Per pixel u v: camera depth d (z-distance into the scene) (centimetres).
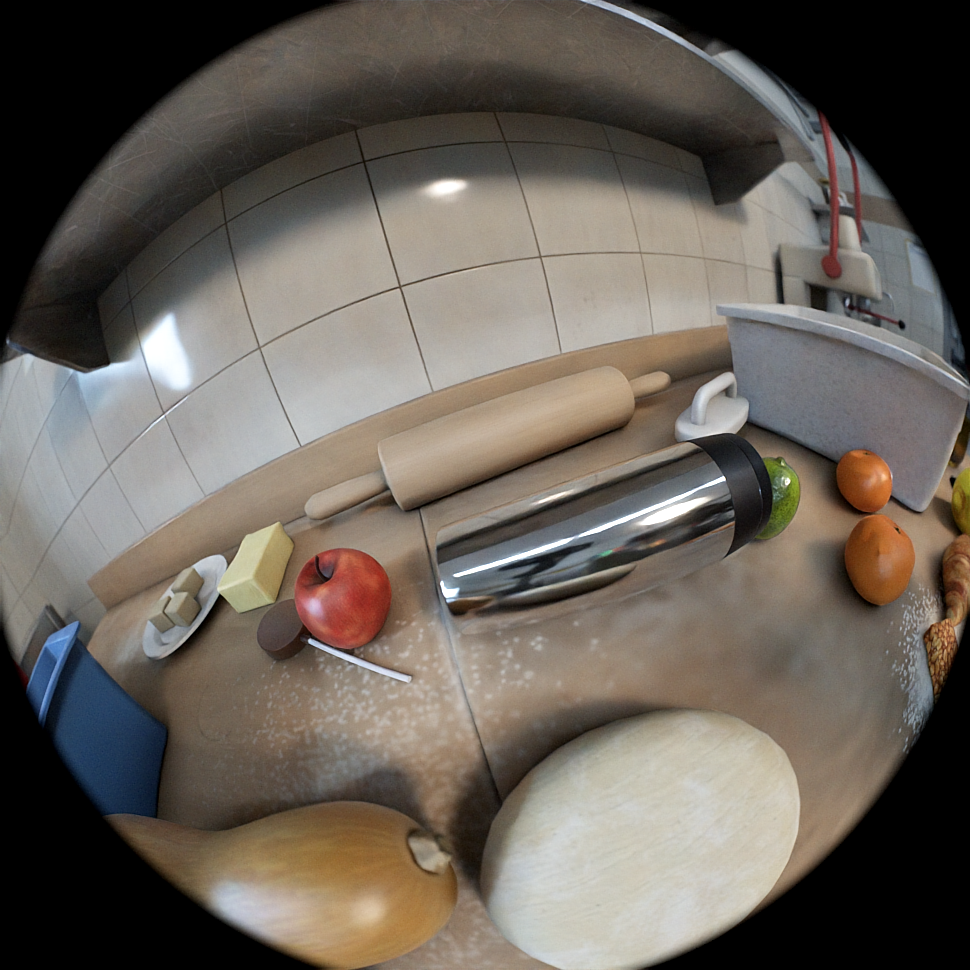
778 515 14.0
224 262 23.2
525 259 35.4
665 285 41.8
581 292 39.5
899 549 5.6
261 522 37.5
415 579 24.3
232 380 31.0
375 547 29.3
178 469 32.3
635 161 29.0
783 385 22.3
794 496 13.3
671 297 43.2
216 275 23.6
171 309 22.5
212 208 18.1
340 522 35.3
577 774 7.6
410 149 23.5
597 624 16.9
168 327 23.4
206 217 18.4
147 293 19.2
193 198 14.5
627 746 7.9
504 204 30.7
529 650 16.7
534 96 18.0
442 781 10.8
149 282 18.6
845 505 14.5
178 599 22.8
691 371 47.5
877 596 6.7
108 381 20.9
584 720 12.2
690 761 6.3
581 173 29.7
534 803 7.0
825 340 14.5
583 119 23.5
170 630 22.4
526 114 22.8
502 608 14.6
